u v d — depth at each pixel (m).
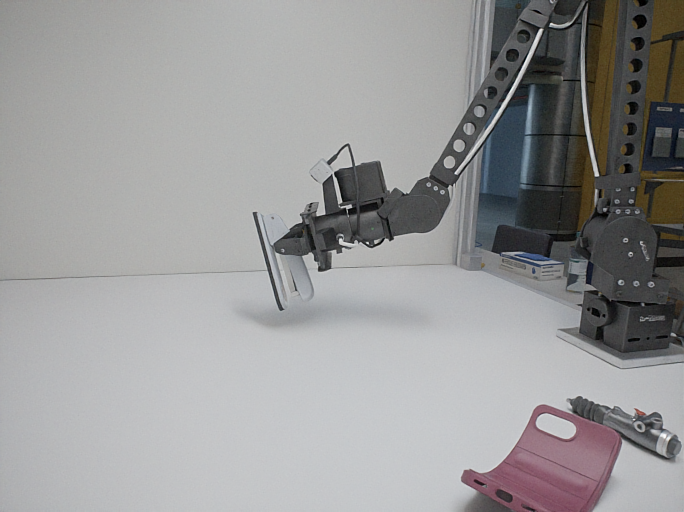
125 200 1.049
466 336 0.780
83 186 1.022
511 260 2.086
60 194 1.012
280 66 1.087
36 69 0.959
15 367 0.621
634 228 0.677
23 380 0.588
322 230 0.737
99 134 1.011
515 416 0.543
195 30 1.025
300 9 1.076
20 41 0.943
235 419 0.518
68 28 0.961
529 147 7.600
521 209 7.823
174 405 0.542
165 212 1.077
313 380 0.613
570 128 7.244
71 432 0.485
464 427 0.517
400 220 0.729
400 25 1.145
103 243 1.053
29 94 0.964
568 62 7.082
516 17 6.109
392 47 1.149
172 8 1.005
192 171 1.077
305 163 1.144
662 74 7.081
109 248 1.059
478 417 0.538
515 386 0.614
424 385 0.609
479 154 1.222
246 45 1.059
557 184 7.407
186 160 1.069
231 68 1.059
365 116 1.163
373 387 0.599
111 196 1.040
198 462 0.445
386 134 1.186
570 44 7.036
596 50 7.142
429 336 0.775
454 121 1.229
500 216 10.599
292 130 1.121
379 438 0.492
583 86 0.725
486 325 0.835
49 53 0.960
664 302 0.689
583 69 0.723
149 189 1.059
